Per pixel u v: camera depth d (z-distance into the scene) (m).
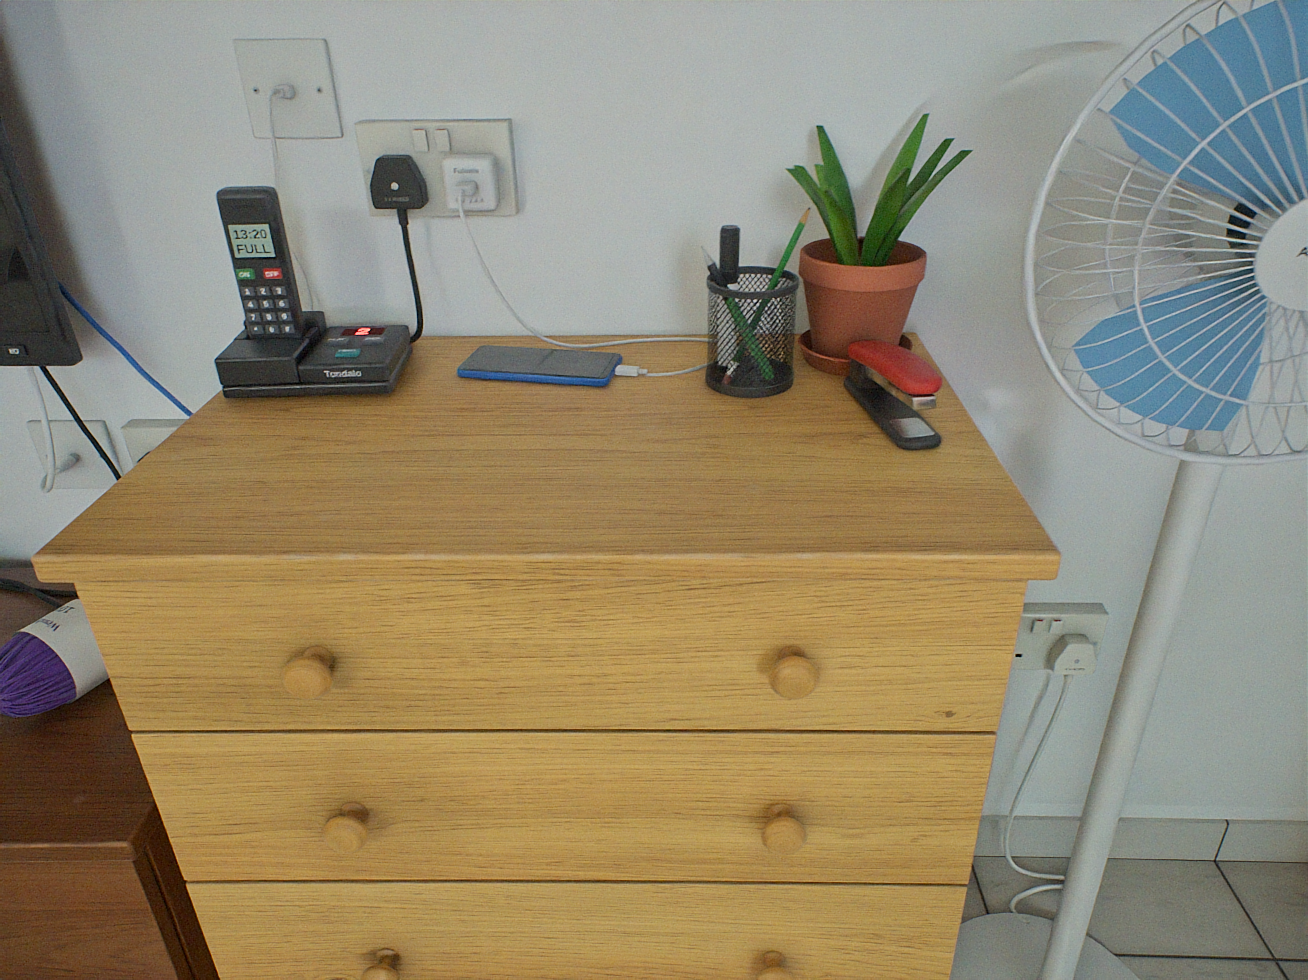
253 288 0.863
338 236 0.977
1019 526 0.646
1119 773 0.953
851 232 0.843
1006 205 0.948
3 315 0.916
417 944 0.835
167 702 0.707
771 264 0.981
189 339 1.035
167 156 0.944
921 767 0.723
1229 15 0.866
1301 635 1.192
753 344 0.846
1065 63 0.886
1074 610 1.162
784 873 0.782
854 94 0.902
